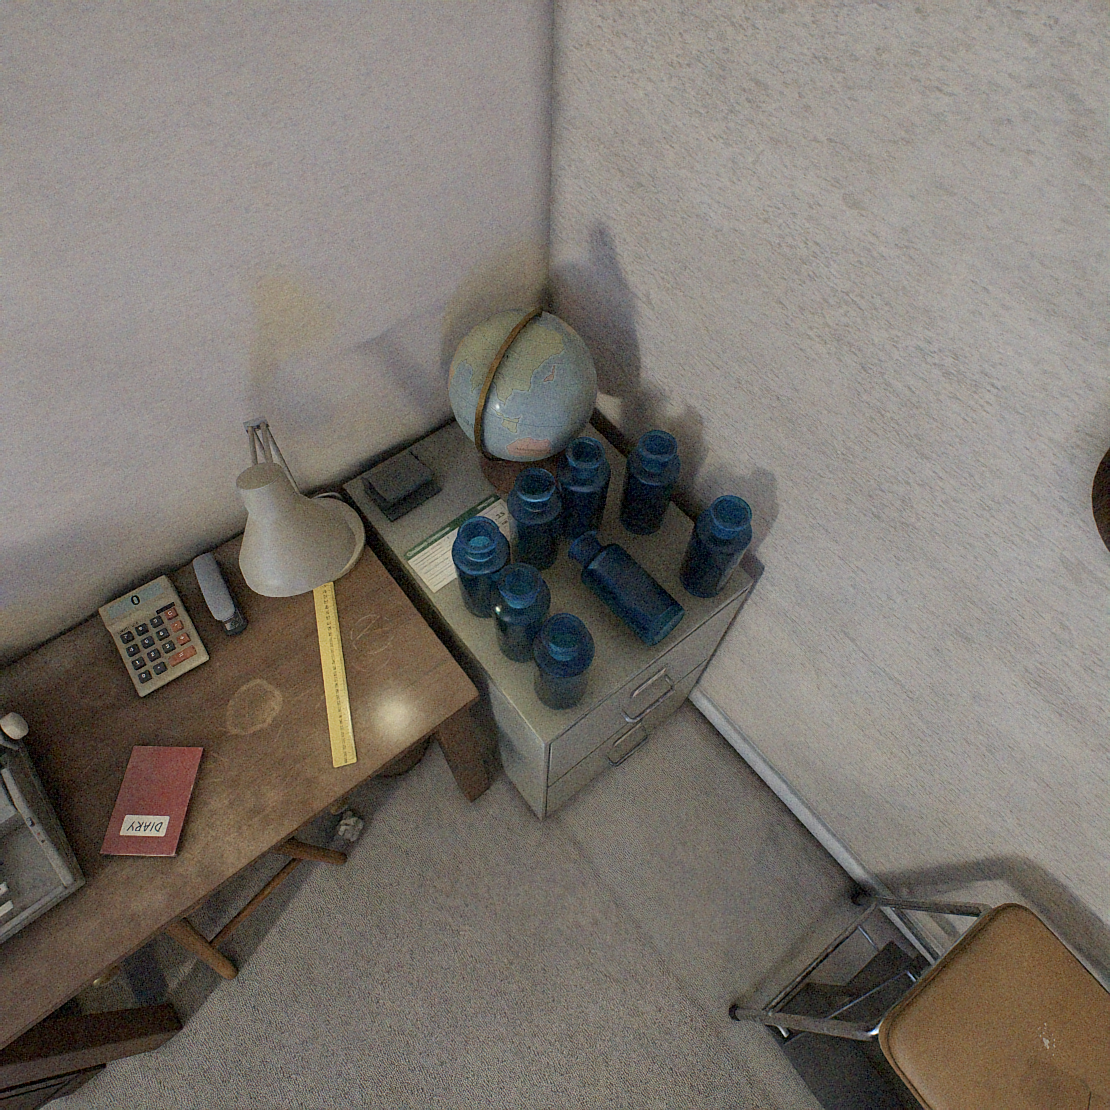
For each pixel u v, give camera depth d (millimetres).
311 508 796
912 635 1032
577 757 1338
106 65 679
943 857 1291
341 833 1639
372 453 1335
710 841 1666
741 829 1681
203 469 1104
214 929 1566
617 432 1410
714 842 1665
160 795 999
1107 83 527
